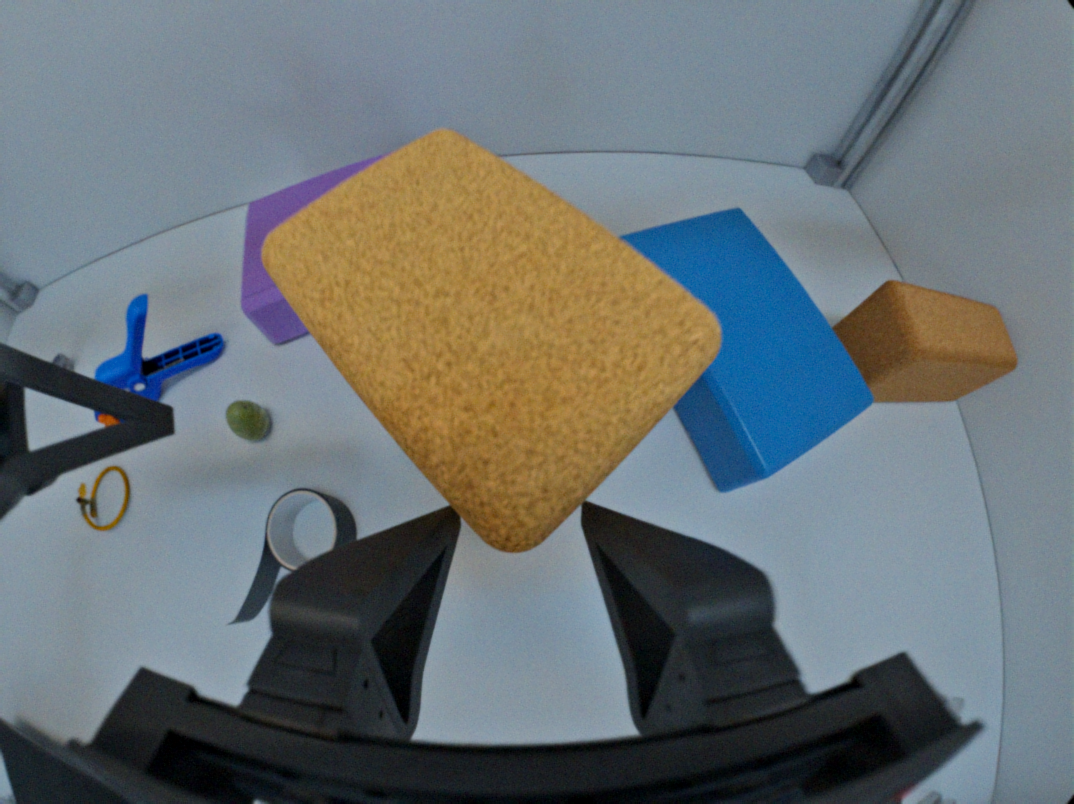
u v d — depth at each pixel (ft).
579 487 0.338
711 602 0.212
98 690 0.729
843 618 0.931
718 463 1.006
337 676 0.183
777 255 1.072
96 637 0.802
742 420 0.882
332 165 1.413
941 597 0.927
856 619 0.927
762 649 0.195
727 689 0.174
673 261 1.038
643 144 1.538
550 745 0.164
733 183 1.539
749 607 0.210
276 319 1.072
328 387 1.155
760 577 0.222
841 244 1.455
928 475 1.088
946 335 0.835
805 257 1.405
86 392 0.266
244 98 1.017
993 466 1.012
